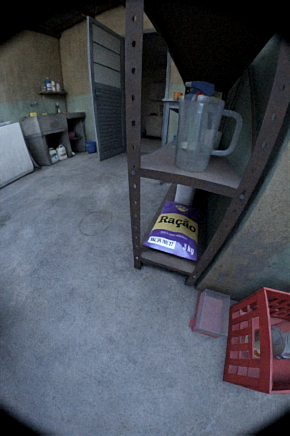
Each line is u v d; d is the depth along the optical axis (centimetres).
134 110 21.8
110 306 50.5
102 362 34.6
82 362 33.6
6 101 114.5
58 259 65.7
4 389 18.5
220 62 30.9
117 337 41.7
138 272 63.3
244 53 20.8
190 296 54.5
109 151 212.0
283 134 15.7
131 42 13.0
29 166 171.5
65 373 29.7
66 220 90.3
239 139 40.5
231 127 53.8
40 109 173.7
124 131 226.5
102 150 197.5
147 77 335.4
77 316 45.9
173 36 20.9
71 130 245.8
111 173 159.9
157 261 54.7
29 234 78.0
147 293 55.6
